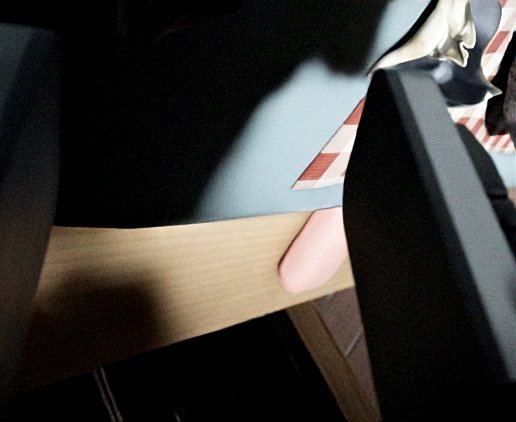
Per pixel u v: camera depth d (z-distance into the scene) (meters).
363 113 0.073
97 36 0.106
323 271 0.413
